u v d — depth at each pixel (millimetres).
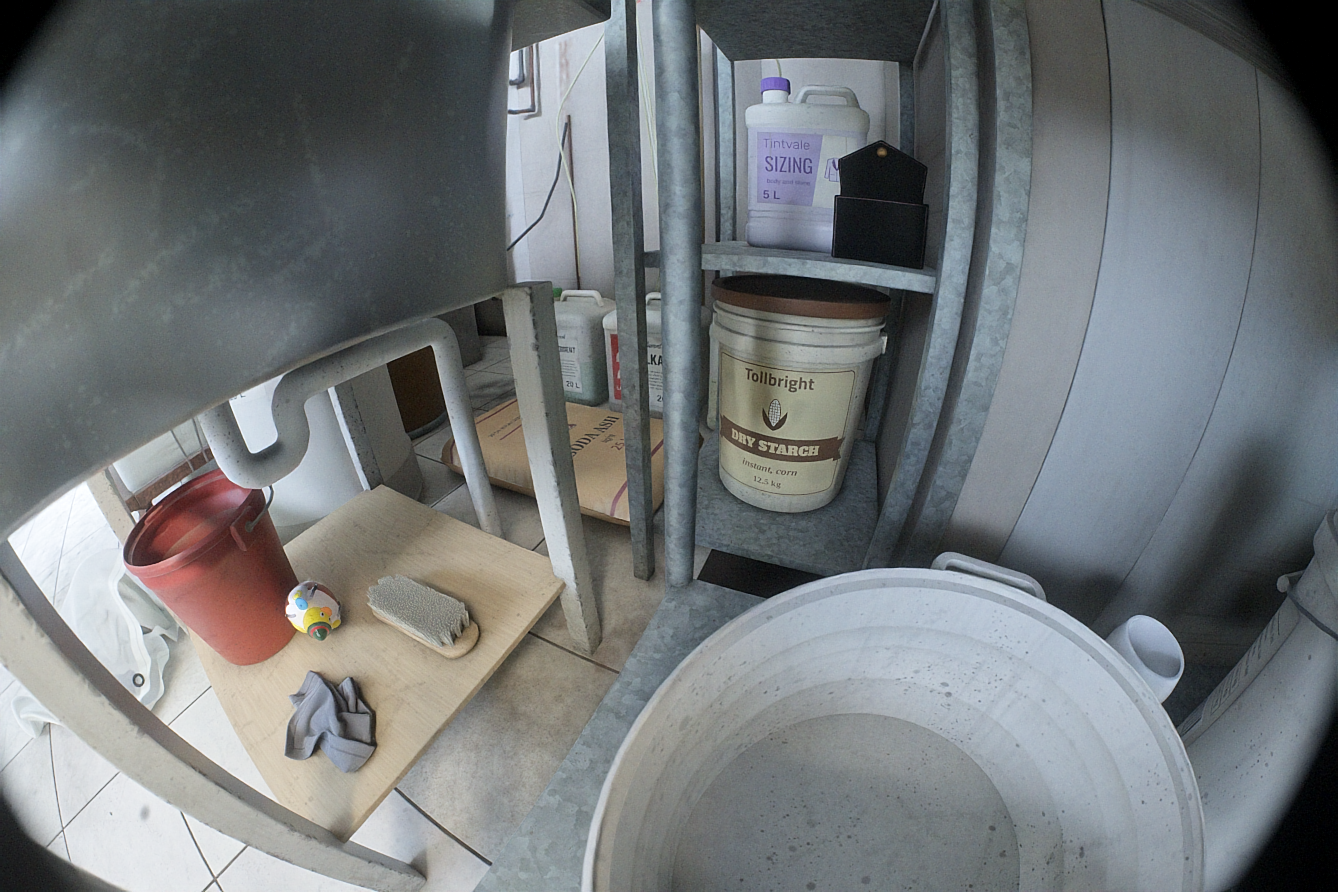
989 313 307
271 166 124
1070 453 317
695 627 438
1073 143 199
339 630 427
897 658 294
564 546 491
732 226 844
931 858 184
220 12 61
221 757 332
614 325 1222
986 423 355
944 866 175
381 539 590
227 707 289
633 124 411
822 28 468
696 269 325
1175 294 194
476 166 238
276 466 350
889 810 232
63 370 60
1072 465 319
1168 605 285
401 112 174
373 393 782
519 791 408
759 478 698
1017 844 165
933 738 280
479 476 664
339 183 160
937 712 284
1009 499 371
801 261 426
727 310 620
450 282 253
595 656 604
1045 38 161
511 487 960
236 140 102
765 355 582
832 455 656
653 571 758
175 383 112
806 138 502
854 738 299
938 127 443
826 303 513
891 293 762
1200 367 198
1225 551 216
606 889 123
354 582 504
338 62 127
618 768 169
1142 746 112
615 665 589
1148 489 273
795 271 434
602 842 143
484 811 378
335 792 250
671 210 300
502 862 217
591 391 1395
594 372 1374
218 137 94
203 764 122
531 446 435
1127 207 194
